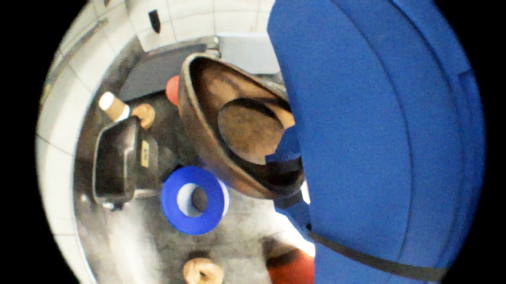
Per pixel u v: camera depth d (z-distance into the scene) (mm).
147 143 207
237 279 185
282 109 151
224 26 439
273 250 221
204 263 173
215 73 99
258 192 51
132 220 184
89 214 102
